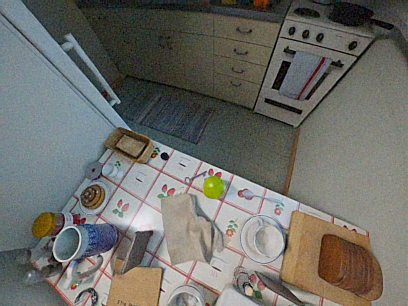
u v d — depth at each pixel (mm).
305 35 688
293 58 782
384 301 269
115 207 426
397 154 366
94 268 307
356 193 462
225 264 349
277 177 1191
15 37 224
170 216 408
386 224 331
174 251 362
